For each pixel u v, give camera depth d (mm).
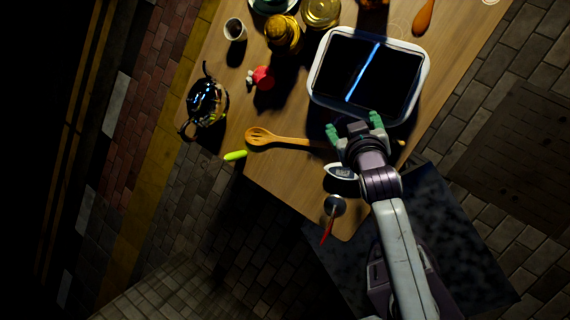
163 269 1694
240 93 757
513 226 1162
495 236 1193
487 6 528
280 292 1648
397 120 539
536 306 1162
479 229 1214
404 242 258
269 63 715
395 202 279
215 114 695
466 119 1185
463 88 1174
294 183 729
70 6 2051
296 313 1623
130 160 1993
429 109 590
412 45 513
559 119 1059
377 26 609
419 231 793
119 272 2214
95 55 2005
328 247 905
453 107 1200
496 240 1193
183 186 1829
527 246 1150
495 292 736
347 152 387
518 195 1142
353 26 628
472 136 1184
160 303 1473
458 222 752
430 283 600
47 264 2641
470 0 537
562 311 1127
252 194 1636
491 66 1126
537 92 1076
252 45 727
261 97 735
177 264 1784
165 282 1612
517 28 1076
